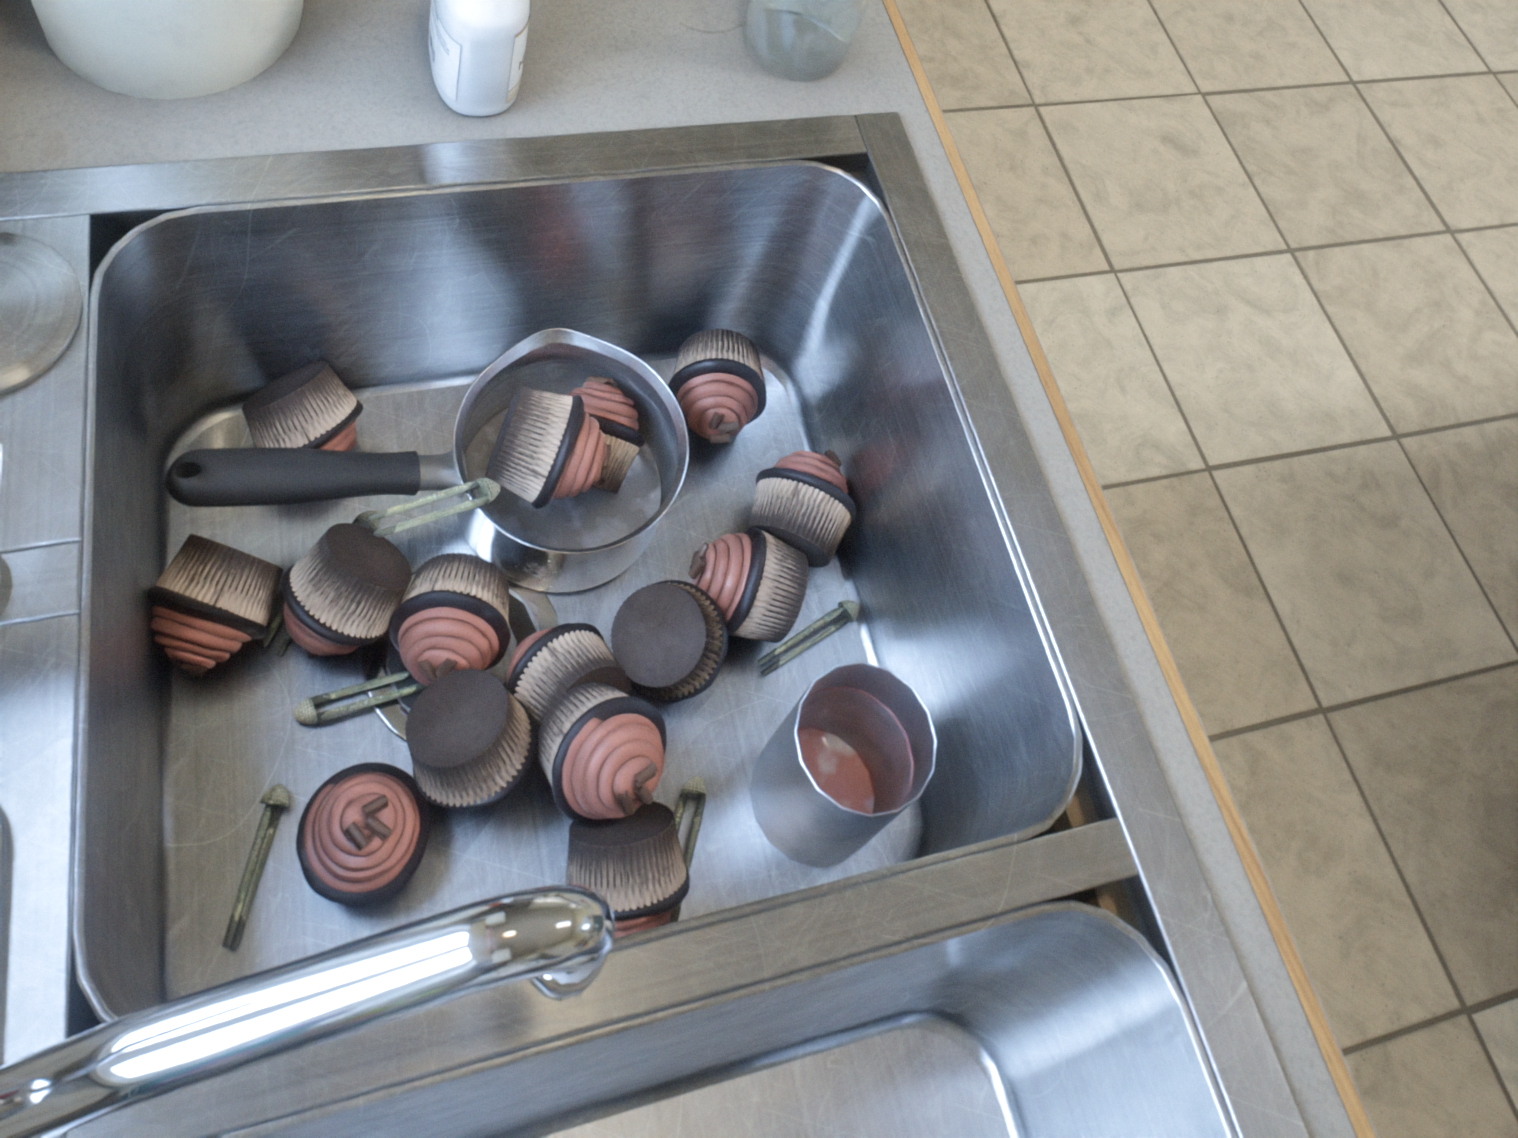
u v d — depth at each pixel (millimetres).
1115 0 2429
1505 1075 1467
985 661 735
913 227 827
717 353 900
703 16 904
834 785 803
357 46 826
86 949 525
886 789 787
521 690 758
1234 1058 583
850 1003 656
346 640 750
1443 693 1729
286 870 719
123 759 638
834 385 904
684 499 895
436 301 846
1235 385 1960
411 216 779
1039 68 2279
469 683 732
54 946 520
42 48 777
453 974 394
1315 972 1489
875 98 892
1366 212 2235
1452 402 2027
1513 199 2330
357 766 723
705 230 866
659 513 812
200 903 701
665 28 890
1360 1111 584
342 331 843
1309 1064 592
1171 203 2153
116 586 663
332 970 399
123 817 624
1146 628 701
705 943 568
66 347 664
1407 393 2019
